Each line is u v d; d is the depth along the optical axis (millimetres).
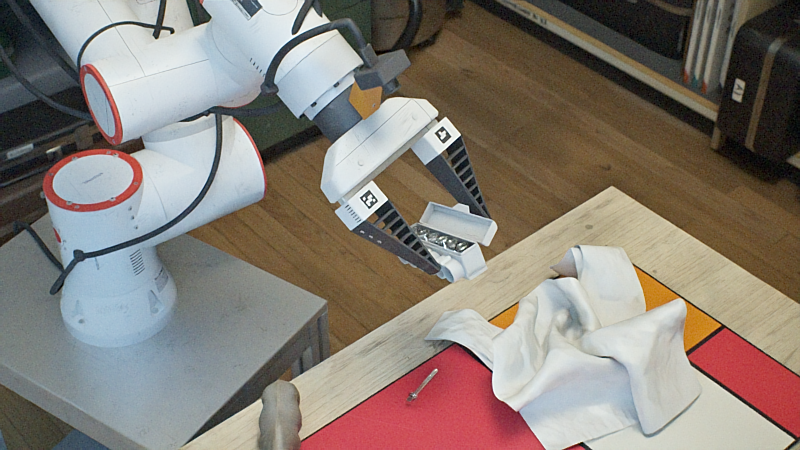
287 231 2513
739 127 2536
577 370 1125
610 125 2805
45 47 1178
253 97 1178
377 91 1035
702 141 2756
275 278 1574
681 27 2773
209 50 1100
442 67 2997
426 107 1087
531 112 2846
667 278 1325
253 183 1477
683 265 1341
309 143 2752
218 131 1414
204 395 1418
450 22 3163
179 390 1424
